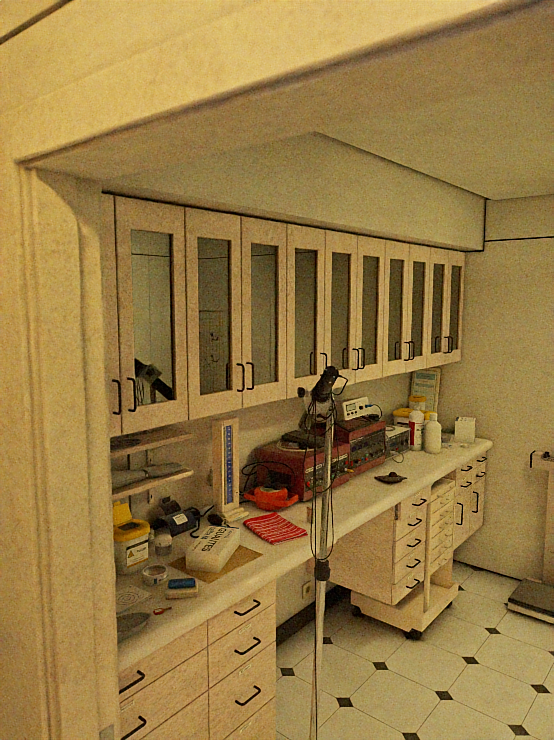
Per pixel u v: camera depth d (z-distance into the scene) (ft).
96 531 3.058
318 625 6.269
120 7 2.061
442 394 12.813
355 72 1.504
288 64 1.567
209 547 6.427
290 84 1.617
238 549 6.861
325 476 6.024
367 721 8.108
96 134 2.171
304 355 8.477
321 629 6.280
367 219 8.282
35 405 2.739
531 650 9.742
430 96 1.683
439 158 8.197
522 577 12.048
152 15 1.957
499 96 5.672
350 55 1.460
